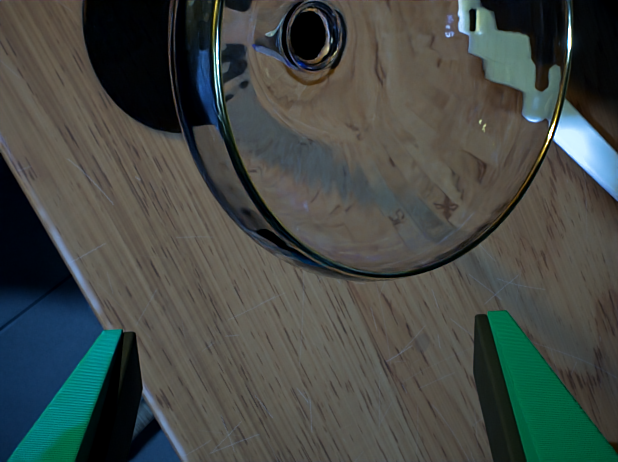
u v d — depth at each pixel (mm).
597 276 493
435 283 453
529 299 477
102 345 149
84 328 1161
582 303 492
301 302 425
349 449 448
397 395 454
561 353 492
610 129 481
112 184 382
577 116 460
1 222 1101
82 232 380
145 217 390
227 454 423
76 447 125
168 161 390
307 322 428
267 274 416
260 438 428
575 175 477
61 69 367
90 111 374
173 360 405
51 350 1149
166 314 400
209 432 417
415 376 457
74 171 375
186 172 394
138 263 392
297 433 435
